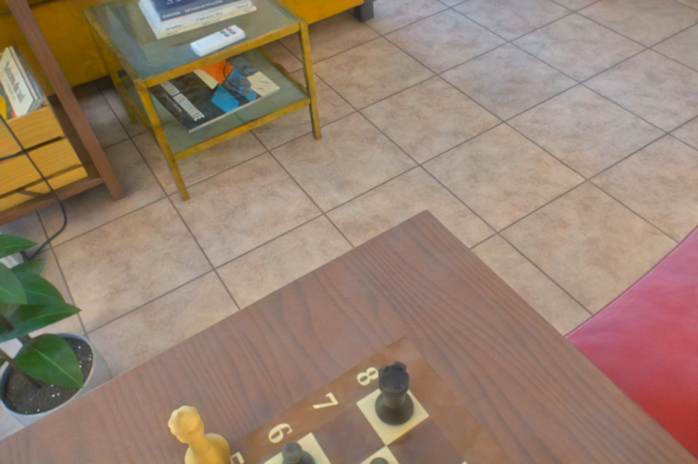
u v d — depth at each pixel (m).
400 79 2.028
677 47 2.044
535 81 1.968
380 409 0.477
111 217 1.660
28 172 1.532
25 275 1.000
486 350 0.521
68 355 0.990
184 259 1.537
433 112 1.891
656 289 0.726
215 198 1.686
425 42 2.177
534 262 1.457
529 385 0.496
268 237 1.571
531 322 0.537
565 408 0.481
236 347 0.539
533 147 1.746
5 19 1.750
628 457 0.452
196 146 1.596
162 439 0.485
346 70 2.087
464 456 0.459
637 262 1.437
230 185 1.719
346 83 2.032
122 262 1.544
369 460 0.462
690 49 2.030
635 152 1.702
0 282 0.847
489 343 0.525
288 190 1.689
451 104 1.913
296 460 0.425
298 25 1.538
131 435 0.489
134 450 0.480
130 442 0.485
